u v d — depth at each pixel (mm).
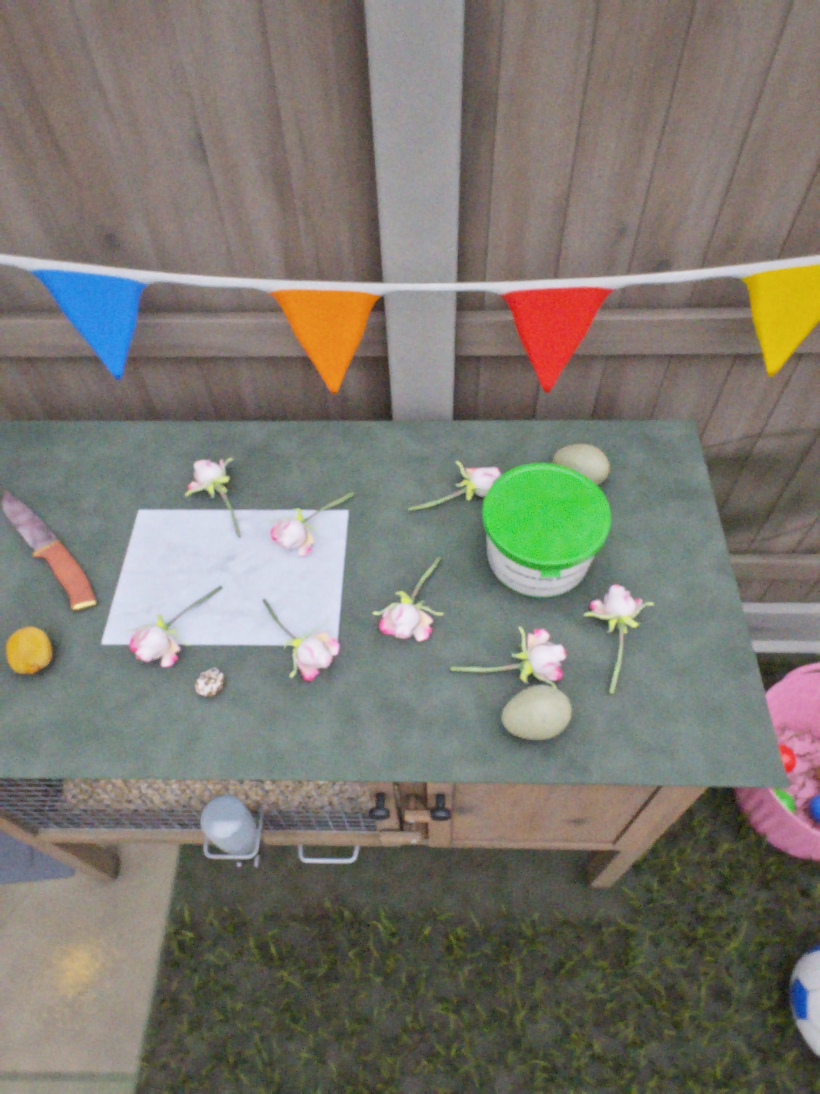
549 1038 1473
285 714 902
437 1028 1452
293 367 1229
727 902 1599
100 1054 1477
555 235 1026
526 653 903
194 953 1562
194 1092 1431
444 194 926
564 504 943
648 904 1600
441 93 831
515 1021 1489
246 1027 1495
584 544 909
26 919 1613
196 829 1237
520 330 1026
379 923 1591
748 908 1592
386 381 1252
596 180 961
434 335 1105
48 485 1109
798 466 1409
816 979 1375
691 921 1530
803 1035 1398
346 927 1588
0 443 1158
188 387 1272
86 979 1547
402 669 931
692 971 1530
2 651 959
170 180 973
